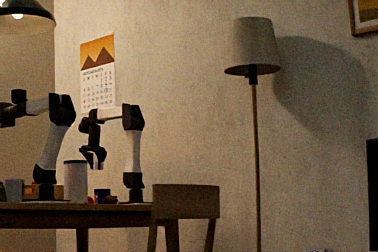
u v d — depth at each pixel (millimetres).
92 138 3702
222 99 3573
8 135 4435
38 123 4572
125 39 4193
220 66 3602
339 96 3021
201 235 3591
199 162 3656
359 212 2878
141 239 3931
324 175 3046
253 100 3214
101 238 4192
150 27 4036
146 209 3170
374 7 2884
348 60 2997
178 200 2865
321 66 3112
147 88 4012
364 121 2905
